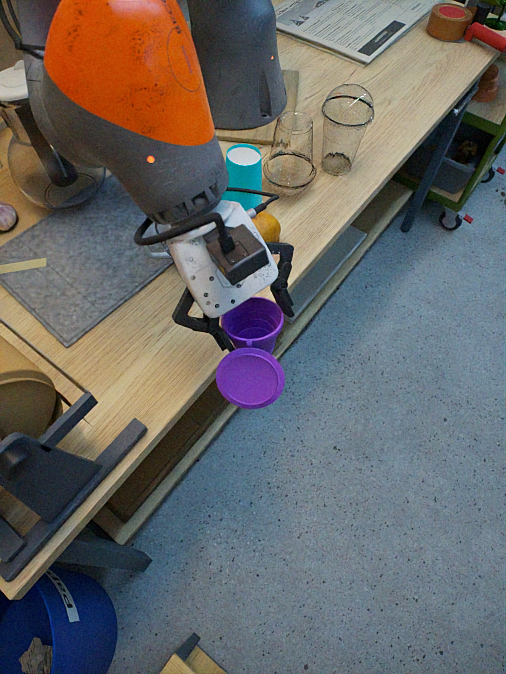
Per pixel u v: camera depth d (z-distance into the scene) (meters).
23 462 0.379
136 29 0.319
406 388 1.584
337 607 1.236
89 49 0.322
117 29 0.316
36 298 0.711
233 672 1.155
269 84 0.893
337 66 1.087
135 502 1.118
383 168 0.895
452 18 1.127
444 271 1.860
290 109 0.969
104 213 0.809
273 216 0.741
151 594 1.244
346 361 1.634
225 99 0.884
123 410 0.623
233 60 0.830
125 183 0.410
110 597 1.237
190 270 0.460
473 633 1.208
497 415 1.538
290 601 1.242
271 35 0.833
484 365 1.637
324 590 1.257
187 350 0.673
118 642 1.183
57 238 0.777
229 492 1.391
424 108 1.005
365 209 1.726
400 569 1.288
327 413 1.530
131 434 0.587
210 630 1.203
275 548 1.311
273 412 1.528
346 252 1.596
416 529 1.345
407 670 1.163
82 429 0.608
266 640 1.193
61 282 0.728
